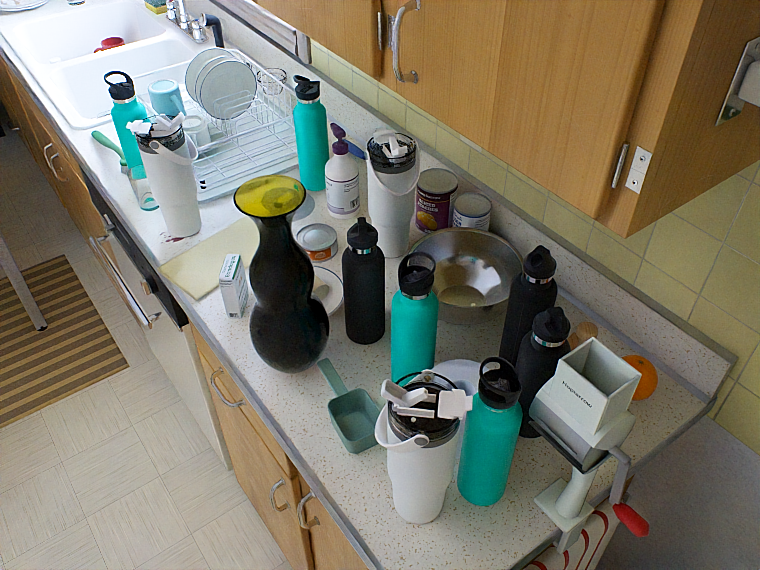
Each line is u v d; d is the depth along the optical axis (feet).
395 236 4.353
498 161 4.348
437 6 2.524
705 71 1.985
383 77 3.145
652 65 1.956
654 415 3.570
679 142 2.152
